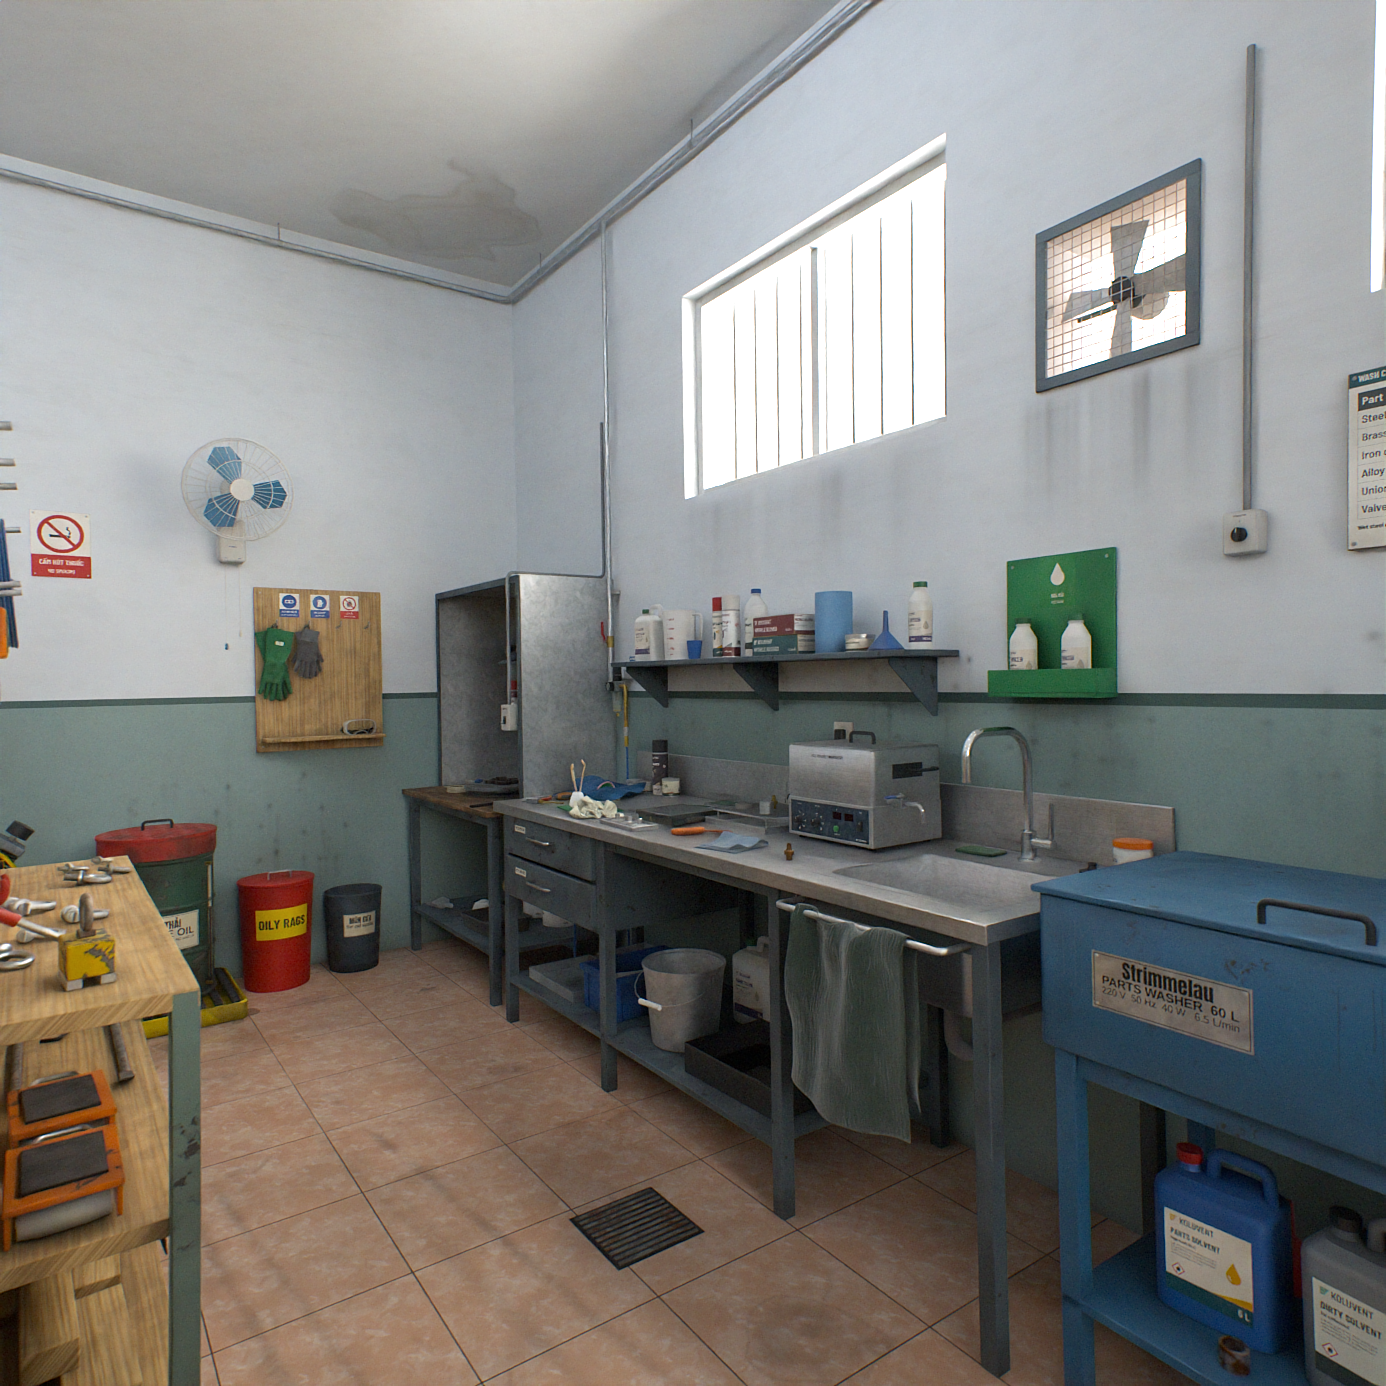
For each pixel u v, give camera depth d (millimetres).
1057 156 2336
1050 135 2352
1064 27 2319
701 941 3652
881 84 2809
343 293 4489
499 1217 2309
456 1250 2182
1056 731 2358
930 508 2676
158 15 2988
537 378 4753
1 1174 1615
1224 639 2025
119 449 3963
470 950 4572
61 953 1488
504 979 4120
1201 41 2056
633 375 3991
